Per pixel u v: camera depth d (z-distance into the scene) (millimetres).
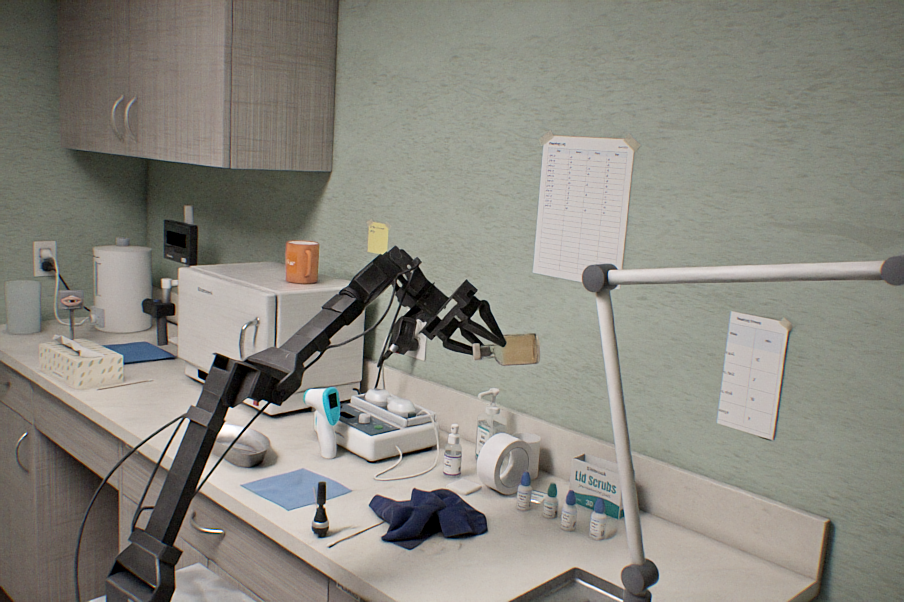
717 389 1509
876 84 1281
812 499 1404
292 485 1627
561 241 1726
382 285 1281
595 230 1665
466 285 1300
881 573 1335
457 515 1469
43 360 2242
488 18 1818
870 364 1321
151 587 1088
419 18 1968
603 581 1296
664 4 1521
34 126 2725
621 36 1589
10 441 2520
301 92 2140
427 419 1846
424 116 1983
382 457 1770
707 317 1511
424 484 1674
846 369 1347
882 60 1273
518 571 1354
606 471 1578
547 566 1376
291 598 1492
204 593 1349
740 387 1476
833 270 850
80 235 2885
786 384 1419
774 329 1423
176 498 1097
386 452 1772
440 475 1725
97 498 2528
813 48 1343
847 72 1309
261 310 1935
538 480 1732
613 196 1629
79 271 2904
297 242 2108
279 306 1944
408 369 2097
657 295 1580
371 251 2158
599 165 1646
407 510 1445
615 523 1554
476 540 1451
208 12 2014
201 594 1345
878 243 1298
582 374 1718
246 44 2013
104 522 2557
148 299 2401
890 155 1276
